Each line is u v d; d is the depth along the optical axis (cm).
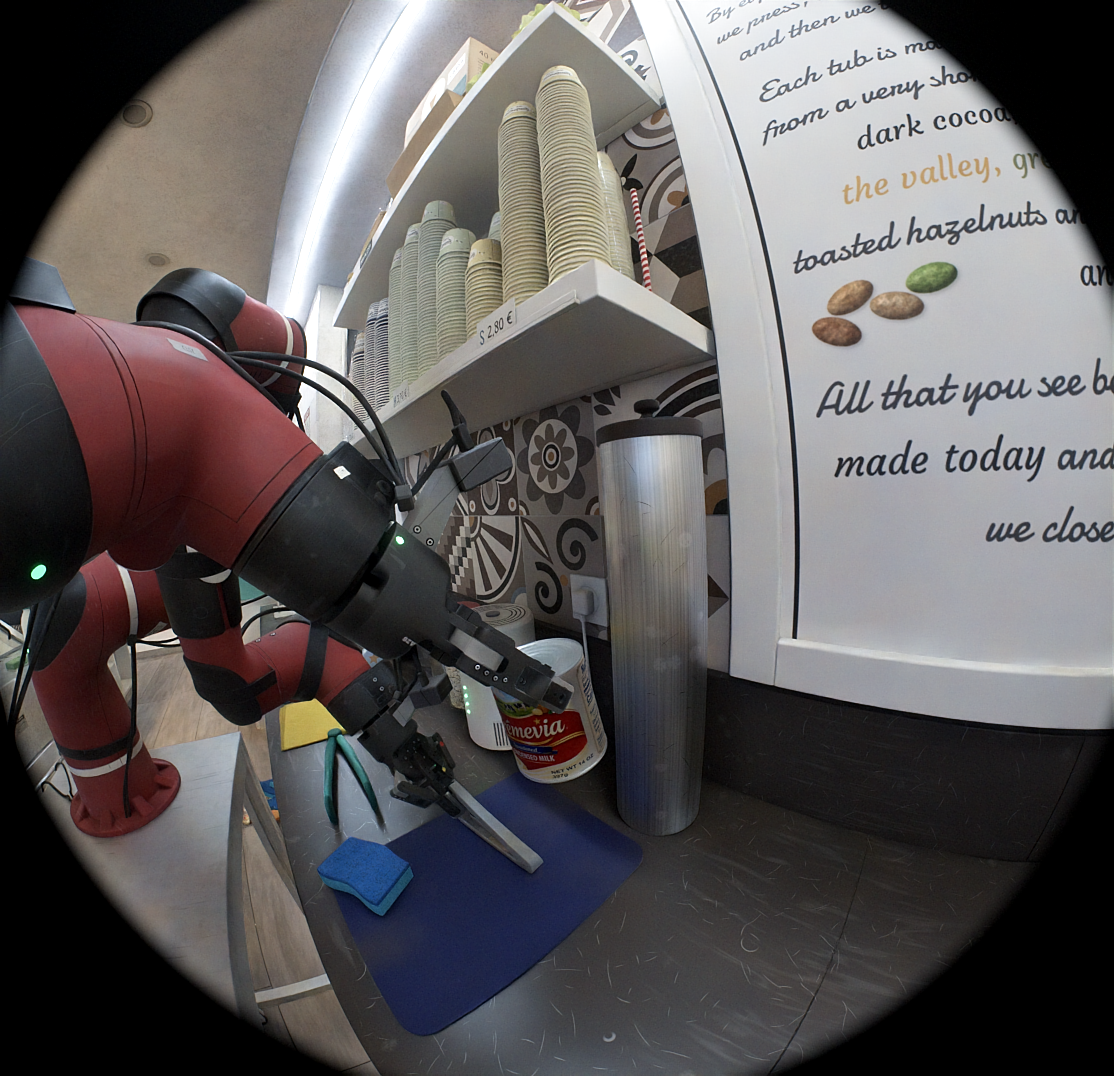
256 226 163.3
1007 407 21.6
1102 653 14.2
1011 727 20.9
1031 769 17.9
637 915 28.1
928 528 28.3
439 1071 11.5
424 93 76.7
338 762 53.7
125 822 24.1
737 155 35.7
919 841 25.6
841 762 33.9
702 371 45.7
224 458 12.8
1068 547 17.9
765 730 41.1
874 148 24.4
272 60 69.6
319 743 58.4
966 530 25.6
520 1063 13.1
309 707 69.7
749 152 34.5
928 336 26.0
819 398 35.1
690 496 36.5
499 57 33.8
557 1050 14.4
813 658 36.2
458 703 72.0
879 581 32.1
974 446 24.4
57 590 5.3
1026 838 15.8
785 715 39.2
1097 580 15.4
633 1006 18.2
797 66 26.3
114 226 105.5
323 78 61.2
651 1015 17.1
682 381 48.0
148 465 8.3
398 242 71.8
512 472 77.7
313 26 62.3
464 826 41.7
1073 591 17.4
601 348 39.8
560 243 32.8
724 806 41.7
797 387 36.6
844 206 28.8
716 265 39.6
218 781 39.5
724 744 45.4
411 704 42.4
